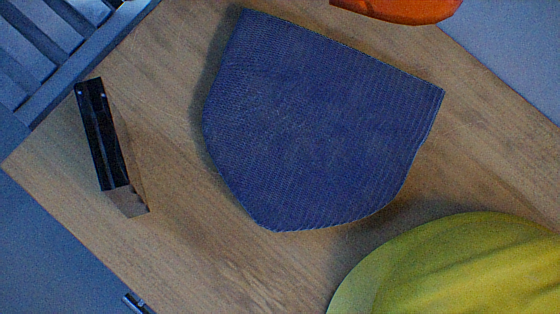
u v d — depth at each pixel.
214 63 0.966
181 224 0.930
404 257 0.891
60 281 1.356
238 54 0.931
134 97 0.957
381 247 0.921
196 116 0.954
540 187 0.945
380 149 0.916
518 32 0.867
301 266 0.923
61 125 0.949
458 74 0.969
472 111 0.961
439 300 0.796
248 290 0.917
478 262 0.798
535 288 0.790
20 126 1.404
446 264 0.812
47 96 1.075
